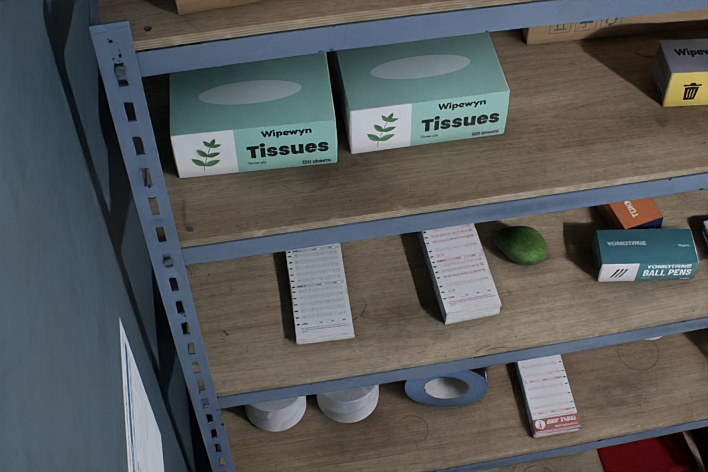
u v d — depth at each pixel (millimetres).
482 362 1573
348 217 1247
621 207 1656
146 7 1009
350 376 1541
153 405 1436
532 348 1567
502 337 1565
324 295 1595
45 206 877
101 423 993
